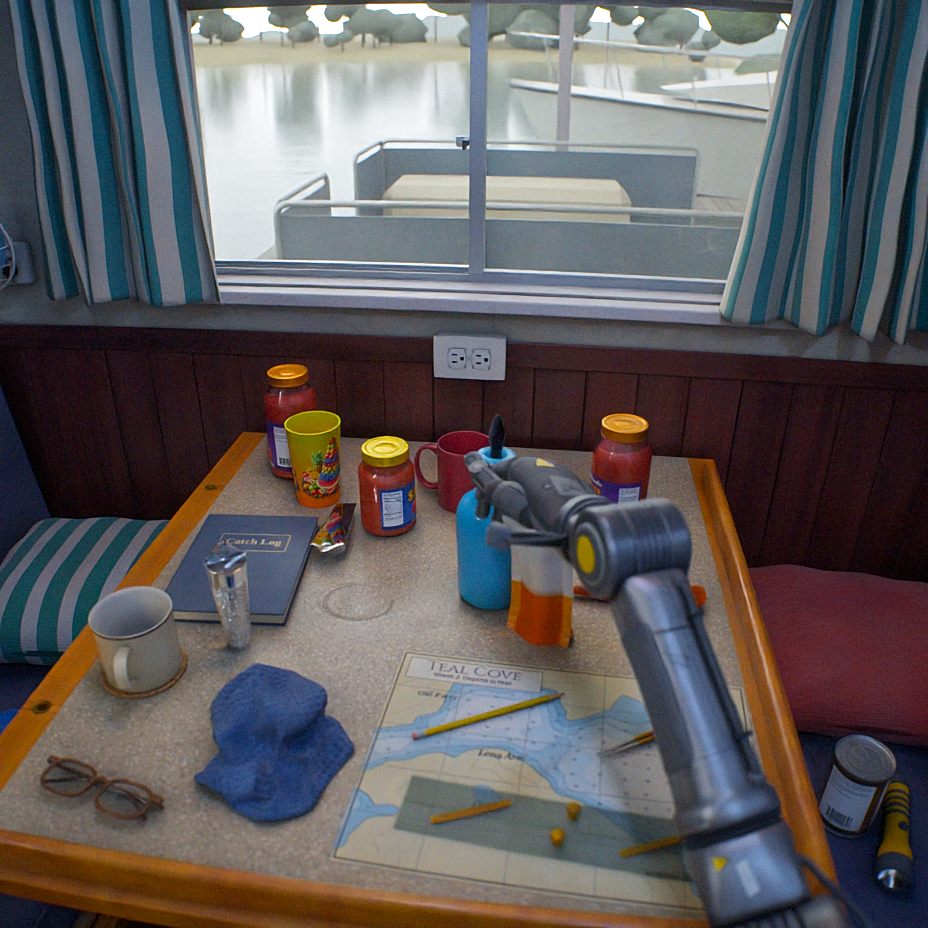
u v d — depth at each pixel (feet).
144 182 3.726
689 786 1.762
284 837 2.281
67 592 4.026
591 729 2.671
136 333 4.518
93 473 5.030
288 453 4.071
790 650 3.732
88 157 3.711
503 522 2.904
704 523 3.825
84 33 3.498
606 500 2.309
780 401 4.286
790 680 3.629
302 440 3.727
